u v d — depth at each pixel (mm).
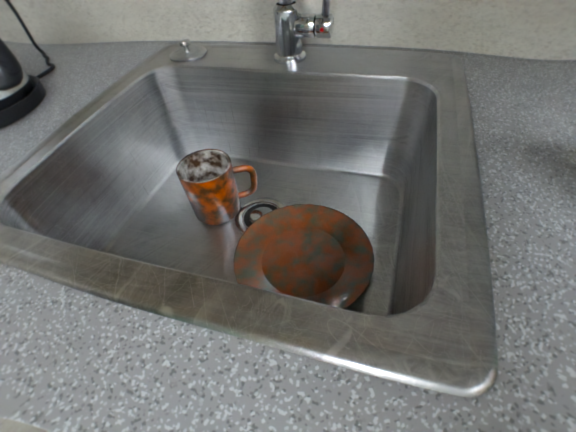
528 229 275
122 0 635
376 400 197
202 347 228
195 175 539
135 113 545
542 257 255
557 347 207
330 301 415
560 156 336
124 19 665
